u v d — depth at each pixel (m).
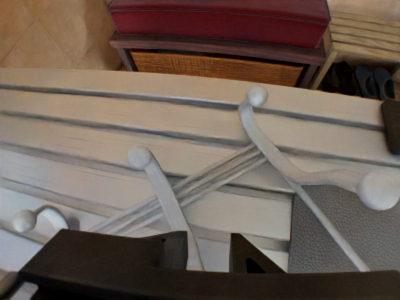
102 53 1.273
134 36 0.902
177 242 0.075
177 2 0.751
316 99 0.216
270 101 0.219
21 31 0.729
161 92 0.235
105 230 0.168
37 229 0.182
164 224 0.189
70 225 0.182
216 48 0.851
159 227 0.188
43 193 0.209
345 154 0.189
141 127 0.219
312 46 0.768
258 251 0.082
